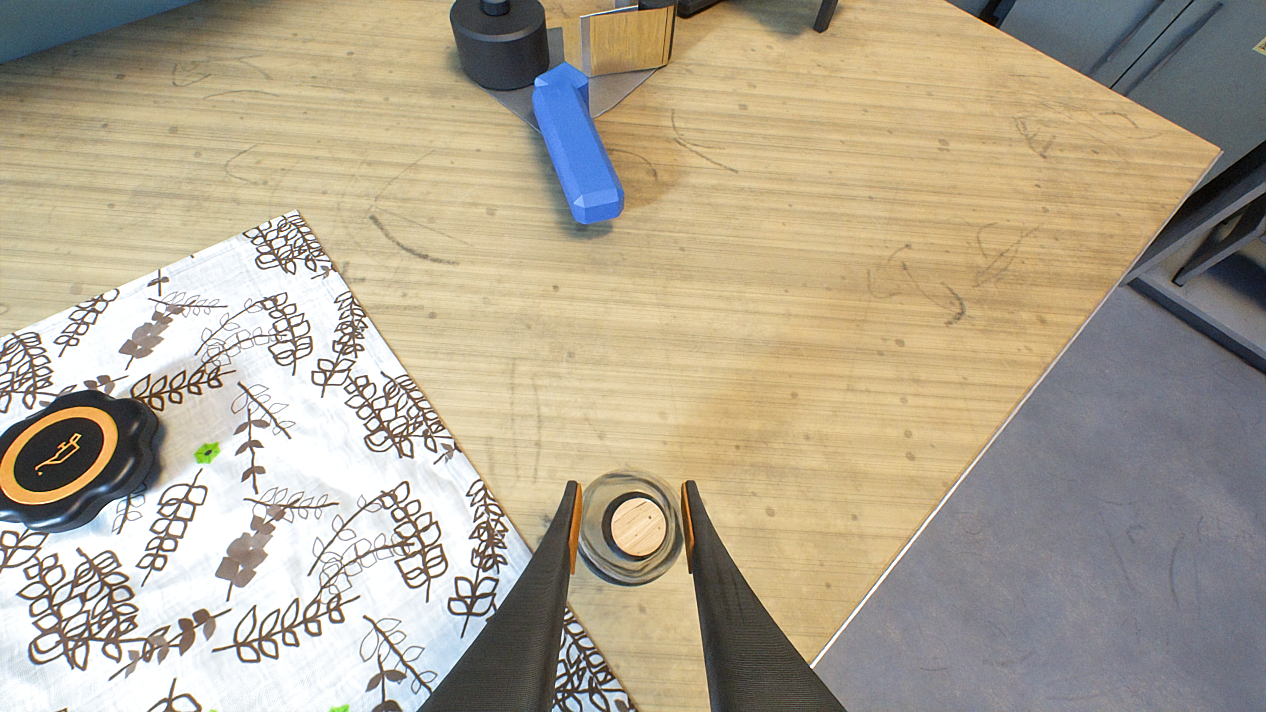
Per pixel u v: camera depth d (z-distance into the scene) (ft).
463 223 1.174
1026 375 1.071
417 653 0.779
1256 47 3.598
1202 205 4.367
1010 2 5.226
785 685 0.346
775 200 1.263
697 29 1.579
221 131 1.265
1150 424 3.987
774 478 0.939
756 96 1.445
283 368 0.981
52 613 0.776
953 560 3.430
